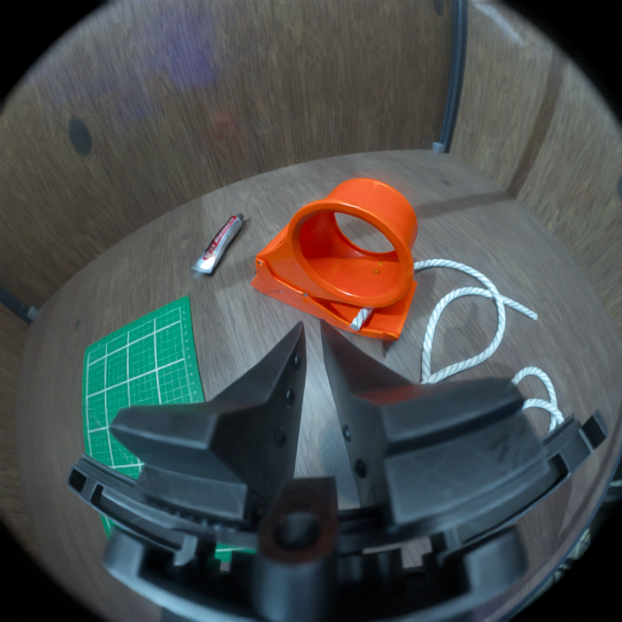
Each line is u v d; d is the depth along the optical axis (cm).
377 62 23.9
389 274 15.7
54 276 30.5
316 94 29.4
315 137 38.1
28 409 16.8
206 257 26.4
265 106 29.0
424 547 9.5
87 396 18.8
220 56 17.2
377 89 30.2
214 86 22.0
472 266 24.0
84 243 31.4
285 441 5.7
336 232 18.2
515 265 23.6
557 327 17.5
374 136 41.3
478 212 30.4
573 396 12.2
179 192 36.5
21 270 21.7
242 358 20.8
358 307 21.7
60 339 24.8
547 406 12.4
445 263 23.6
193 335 22.5
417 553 9.3
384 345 20.1
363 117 36.2
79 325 25.7
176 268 28.5
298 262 16.4
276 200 34.4
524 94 13.3
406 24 13.8
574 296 19.1
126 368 20.7
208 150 32.3
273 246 19.3
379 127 39.3
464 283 22.8
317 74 25.4
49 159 13.5
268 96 27.3
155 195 34.1
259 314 23.2
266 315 23.0
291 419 6.9
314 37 17.8
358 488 5.6
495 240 26.5
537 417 13.1
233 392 5.5
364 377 5.5
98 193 26.2
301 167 41.2
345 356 6.7
